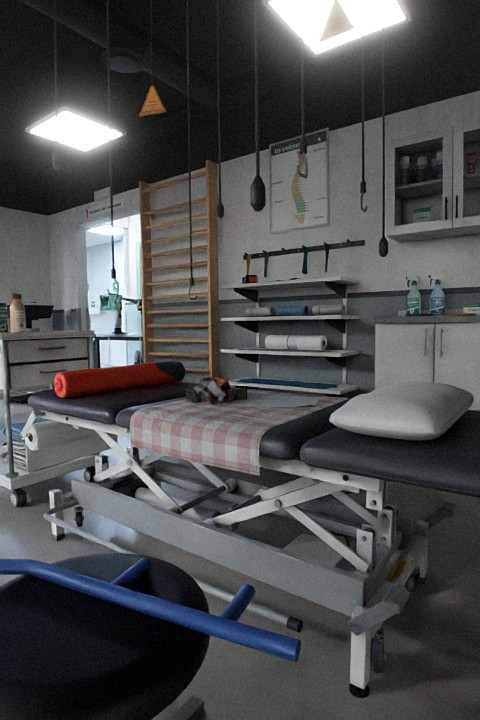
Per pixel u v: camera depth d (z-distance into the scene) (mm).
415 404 951
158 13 2586
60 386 1608
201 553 1347
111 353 9642
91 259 9822
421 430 885
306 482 1490
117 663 492
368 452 910
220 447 1128
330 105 3209
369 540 1125
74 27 2293
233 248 3848
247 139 3671
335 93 3178
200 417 1240
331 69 2982
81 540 1729
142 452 2949
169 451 1243
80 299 5347
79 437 2010
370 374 3196
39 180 5447
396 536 1330
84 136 3704
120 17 2410
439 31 2558
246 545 1236
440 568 1492
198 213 4057
